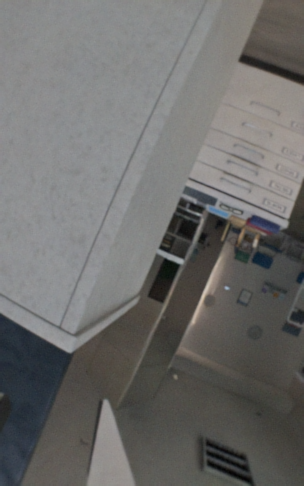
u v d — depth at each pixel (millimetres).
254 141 1486
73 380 3565
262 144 1479
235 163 1459
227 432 3714
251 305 5822
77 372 3810
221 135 1513
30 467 1996
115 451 81
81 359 4237
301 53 1364
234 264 5917
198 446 3161
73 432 2607
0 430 99
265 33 1346
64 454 2275
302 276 5554
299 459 3607
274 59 1498
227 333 5861
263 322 5766
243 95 1506
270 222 1478
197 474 2658
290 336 5665
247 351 5779
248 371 5751
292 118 1461
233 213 1709
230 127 1508
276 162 1464
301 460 3599
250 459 3231
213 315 5924
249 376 5731
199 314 5966
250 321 5807
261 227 1510
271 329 5733
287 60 1459
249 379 5536
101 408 105
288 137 1460
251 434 3873
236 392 5218
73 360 4095
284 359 5654
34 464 2039
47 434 2425
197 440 3282
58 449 2303
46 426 2524
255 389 5169
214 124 1522
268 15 1234
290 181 1449
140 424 3202
